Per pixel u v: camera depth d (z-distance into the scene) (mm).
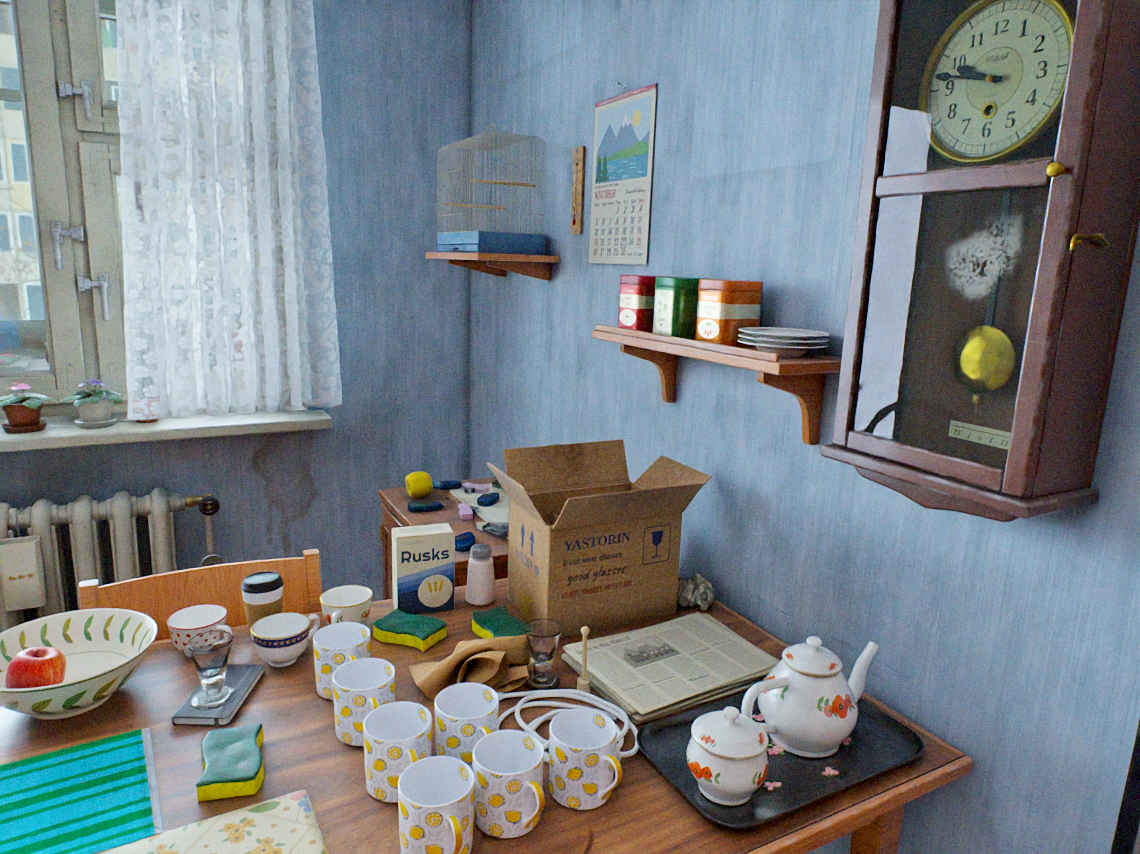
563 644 1271
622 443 1525
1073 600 907
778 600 1356
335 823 851
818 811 896
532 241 1992
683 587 1421
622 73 1677
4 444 1913
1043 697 947
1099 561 879
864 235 972
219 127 1920
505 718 1059
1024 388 805
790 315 1283
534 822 849
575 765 870
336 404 2226
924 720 1104
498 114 2275
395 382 2521
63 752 950
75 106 2058
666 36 1529
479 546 1400
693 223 1495
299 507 2451
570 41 1868
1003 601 985
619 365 1772
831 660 993
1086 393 834
